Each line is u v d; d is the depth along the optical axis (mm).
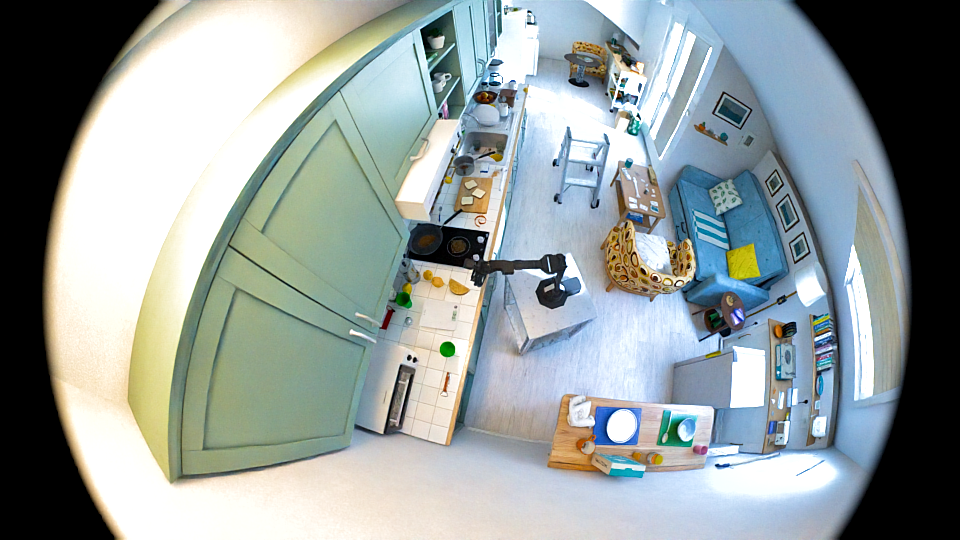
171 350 226
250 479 354
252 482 349
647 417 1252
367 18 701
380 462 822
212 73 270
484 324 2212
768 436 1076
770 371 1273
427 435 1347
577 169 3032
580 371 2246
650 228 2517
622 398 2122
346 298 752
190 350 266
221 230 295
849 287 470
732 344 1930
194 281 261
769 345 1359
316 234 580
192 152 340
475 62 1379
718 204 2162
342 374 790
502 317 2471
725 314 1735
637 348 2259
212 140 388
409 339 1539
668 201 2803
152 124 173
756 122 1319
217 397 327
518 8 2580
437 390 1429
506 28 2589
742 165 1912
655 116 2739
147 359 225
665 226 2679
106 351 151
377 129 701
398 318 1587
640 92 2913
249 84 414
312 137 460
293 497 384
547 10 3187
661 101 2465
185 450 219
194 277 264
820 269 873
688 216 2263
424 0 823
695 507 547
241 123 445
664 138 2525
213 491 234
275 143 351
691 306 2334
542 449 1725
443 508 587
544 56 4335
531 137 3288
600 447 1229
